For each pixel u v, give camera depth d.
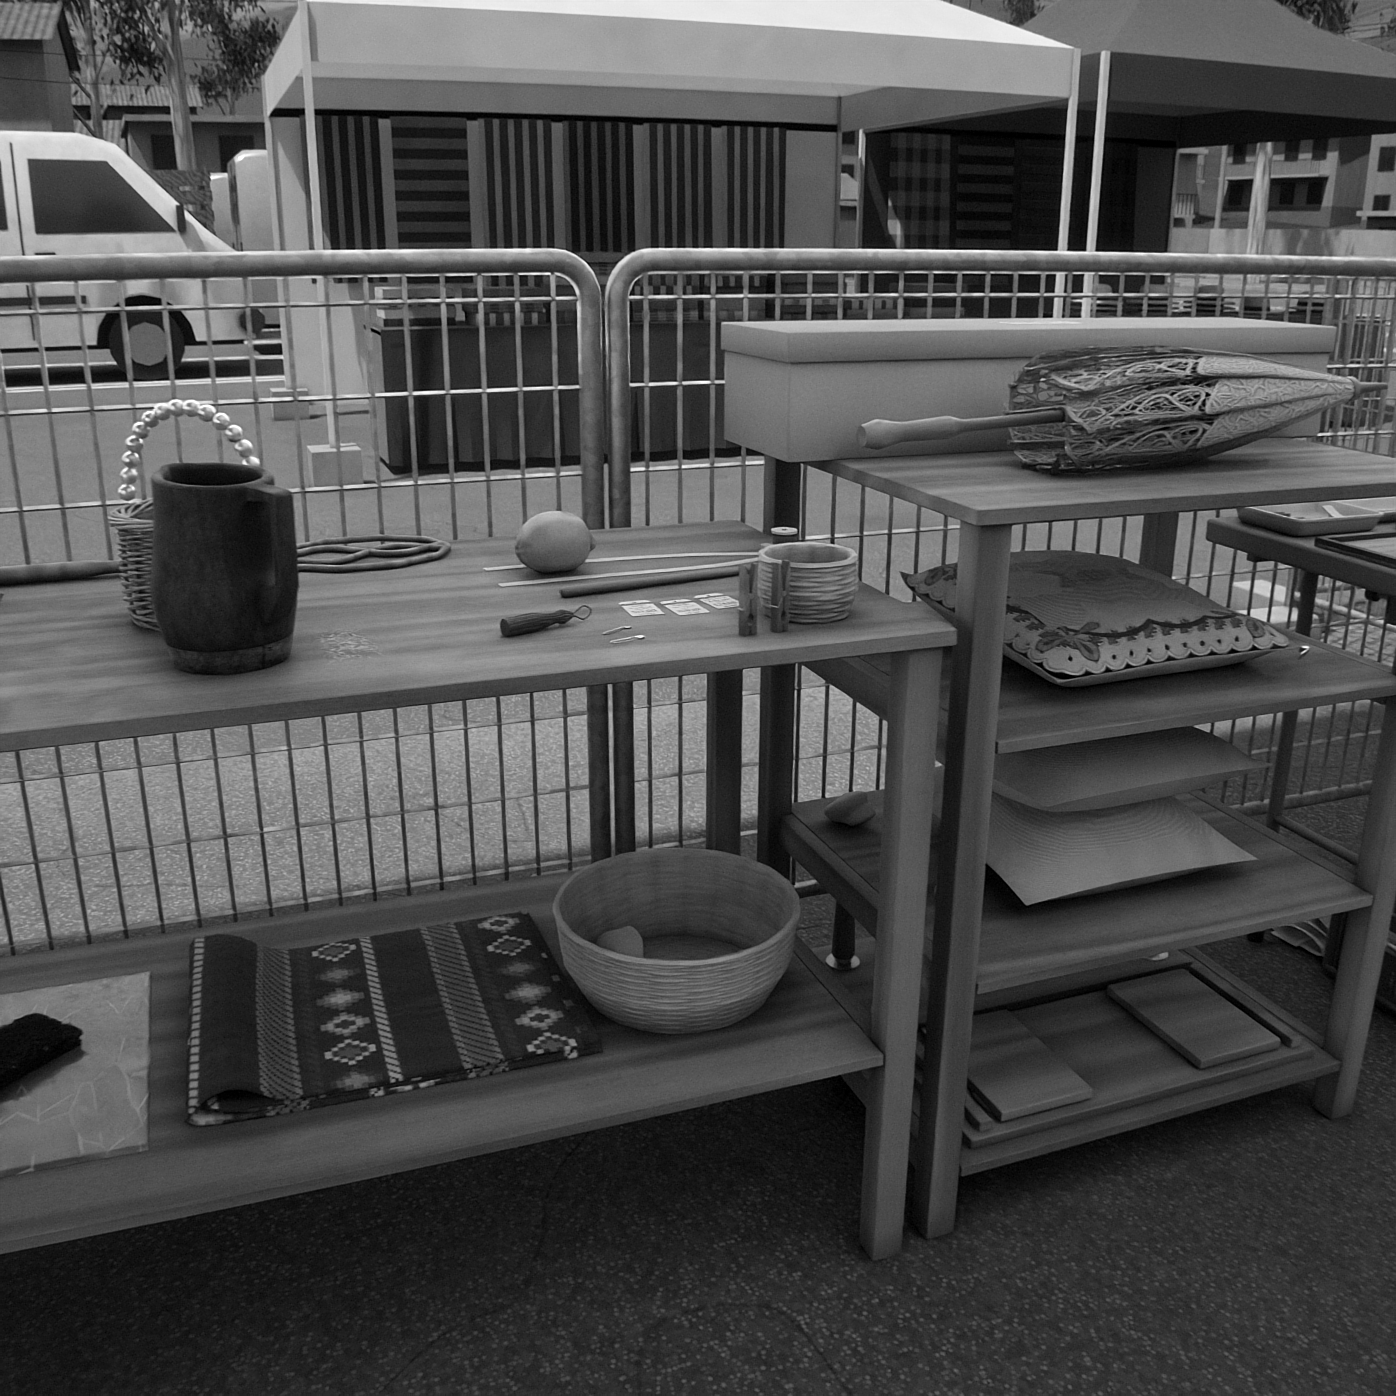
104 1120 1.389
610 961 1.513
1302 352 1.845
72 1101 1.419
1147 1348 1.480
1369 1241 1.636
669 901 1.776
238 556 1.185
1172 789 1.727
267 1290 1.562
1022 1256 1.623
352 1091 1.429
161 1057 1.500
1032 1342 1.491
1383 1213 1.685
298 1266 1.601
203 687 1.181
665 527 1.842
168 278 1.630
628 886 1.759
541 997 1.601
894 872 1.451
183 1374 1.438
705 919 1.769
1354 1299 1.543
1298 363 1.848
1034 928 1.674
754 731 3.383
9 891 2.527
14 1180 1.294
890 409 1.647
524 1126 1.391
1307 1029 1.916
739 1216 1.694
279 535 1.168
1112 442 1.660
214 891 2.538
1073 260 2.057
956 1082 1.585
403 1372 1.448
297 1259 1.612
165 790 3.004
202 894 2.525
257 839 2.761
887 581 2.129
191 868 1.873
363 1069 1.457
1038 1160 1.797
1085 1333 1.503
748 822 2.855
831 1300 1.556
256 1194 1.291
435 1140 1.367
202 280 1.651
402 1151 1.350
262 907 1.927
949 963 1.525
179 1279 1.575
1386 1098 1.918
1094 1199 1.721
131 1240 1.636
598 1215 1.695
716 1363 1.465
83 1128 1.375
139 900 2.499
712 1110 1.905
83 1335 1.486
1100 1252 1.628
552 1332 1.507
